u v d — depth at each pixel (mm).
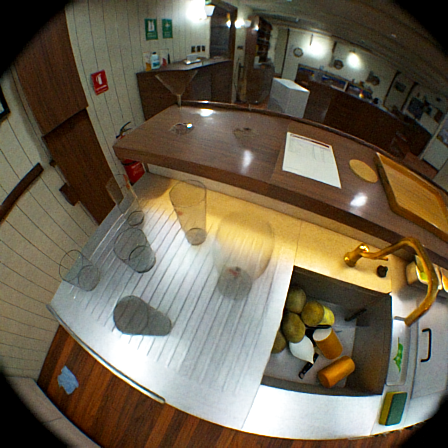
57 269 910
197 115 550
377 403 225
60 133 646
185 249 461
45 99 446
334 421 220
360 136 2816
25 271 636
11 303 506
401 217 345
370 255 363
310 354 425
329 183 381
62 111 575
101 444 438
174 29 1033
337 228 515
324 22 1767
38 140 560
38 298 737
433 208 380
